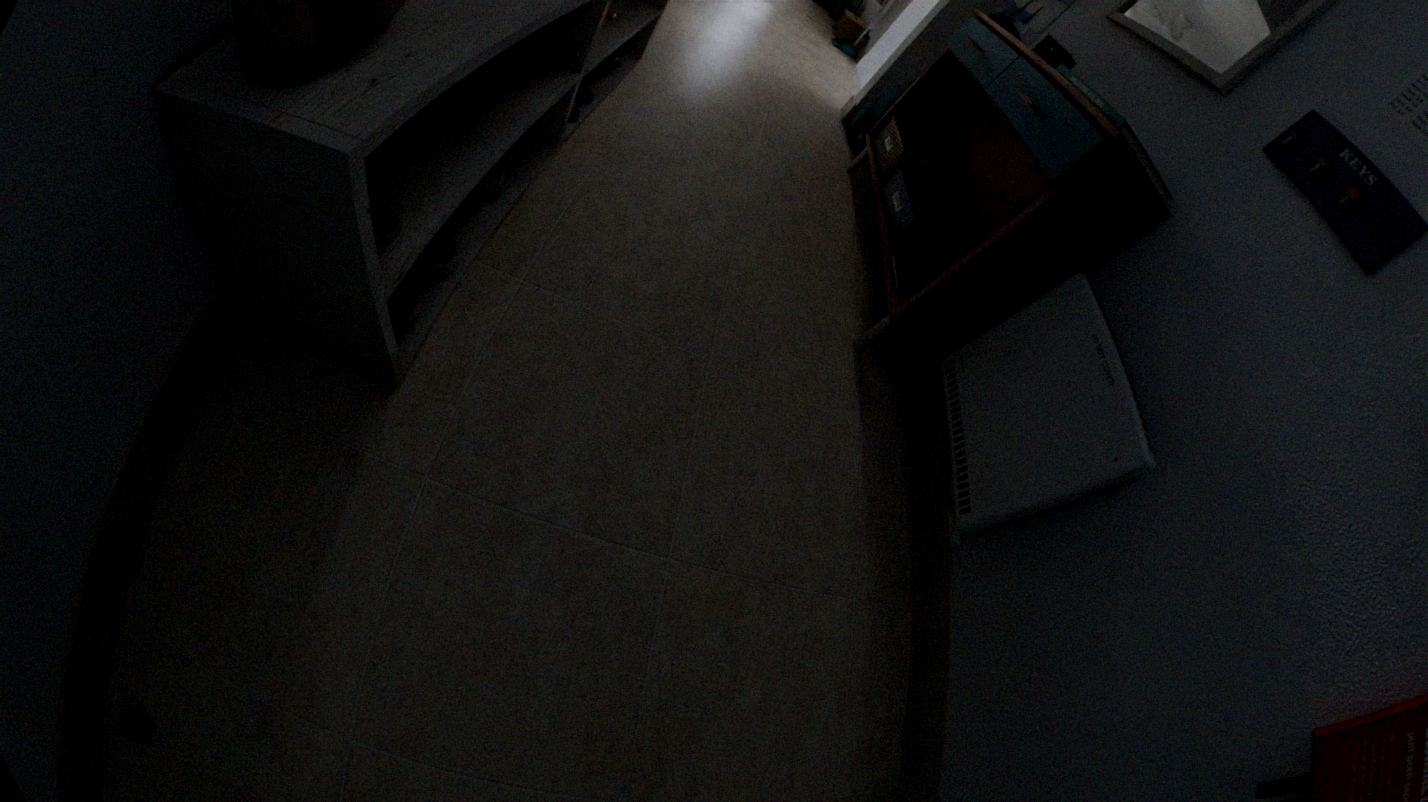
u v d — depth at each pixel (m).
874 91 1.809
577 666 0.586
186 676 0.262
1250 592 0.349
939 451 1.055
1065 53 0.837
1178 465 0.531
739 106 1.524
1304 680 0.217
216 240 0.346
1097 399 0.654
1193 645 0.398
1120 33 0.773
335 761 0.345
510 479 0.658
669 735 0.597
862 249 1.461
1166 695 0.398
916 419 1.172
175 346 0.339
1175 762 0.327
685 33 1.657
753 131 1.478
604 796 0.506
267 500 0.441
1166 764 0.338
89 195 0.127
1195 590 0.432
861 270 1.397
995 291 0.914
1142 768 0.366
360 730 0.388
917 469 1.101
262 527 0.423
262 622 0.373
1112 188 0.629
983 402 0.904
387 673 0.447
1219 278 0.518
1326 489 0.283
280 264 0.384
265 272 0.399
